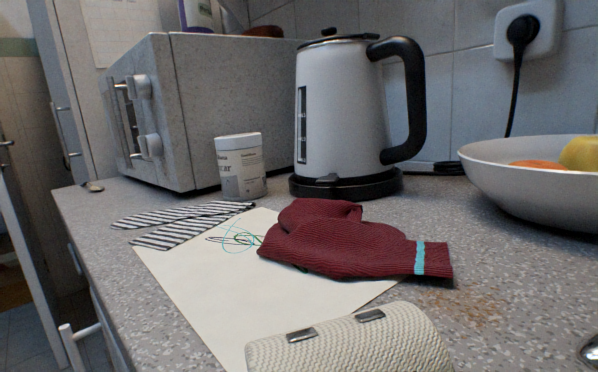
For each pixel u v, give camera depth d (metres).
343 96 0.416
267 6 0.883
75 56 0.813
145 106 0.559
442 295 0.213
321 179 0.404
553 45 0.427
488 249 0.267
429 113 0.615
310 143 0.449
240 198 0.496
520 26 0.429
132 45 0.894
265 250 0.285
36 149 1.886
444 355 0.117
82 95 0.837
